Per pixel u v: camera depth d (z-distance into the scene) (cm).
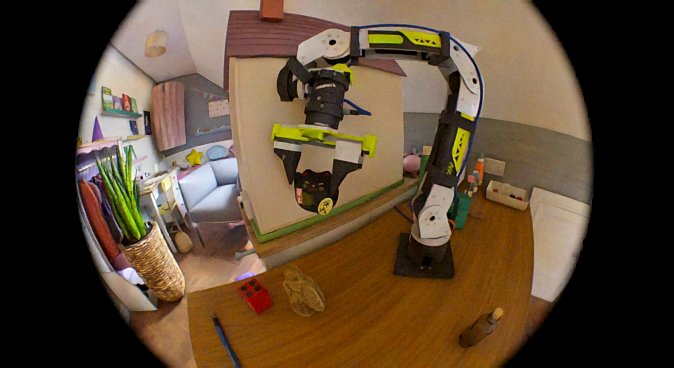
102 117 46.6
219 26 88.6
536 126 45.4
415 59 26.3
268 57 31.4
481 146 79.0
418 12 42.8
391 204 63.3
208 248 132.5
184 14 68.8
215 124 286.1
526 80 33.6
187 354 29.5
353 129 49.3
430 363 11.2
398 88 58.0
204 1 57.0
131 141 111.5
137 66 96.2
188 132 254.2
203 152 278.3
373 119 53.2
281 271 35.1
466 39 41.2
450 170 26.1
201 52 143.7
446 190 27.6
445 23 40.7
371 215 57.1
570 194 27.6
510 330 8.7
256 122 33.8
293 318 23.2
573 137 23.4
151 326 31.0
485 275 23.9
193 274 96.2
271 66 32.4
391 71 51.7
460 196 40.9
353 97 47.0
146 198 93.8
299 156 32.0
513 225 34.8
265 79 32.5
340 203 52.1
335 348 17.3
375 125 54.2
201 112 262.3
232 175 169.5
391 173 64.2
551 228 38.0
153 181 114.7
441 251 29.9
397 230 47.6
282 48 31.9
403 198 67.9
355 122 49.2
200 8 64.3
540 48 17.0
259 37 30.3
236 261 122.2
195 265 106.7
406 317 21.4
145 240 52.2
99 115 41.0
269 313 23.7
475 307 17.9
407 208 58.8
